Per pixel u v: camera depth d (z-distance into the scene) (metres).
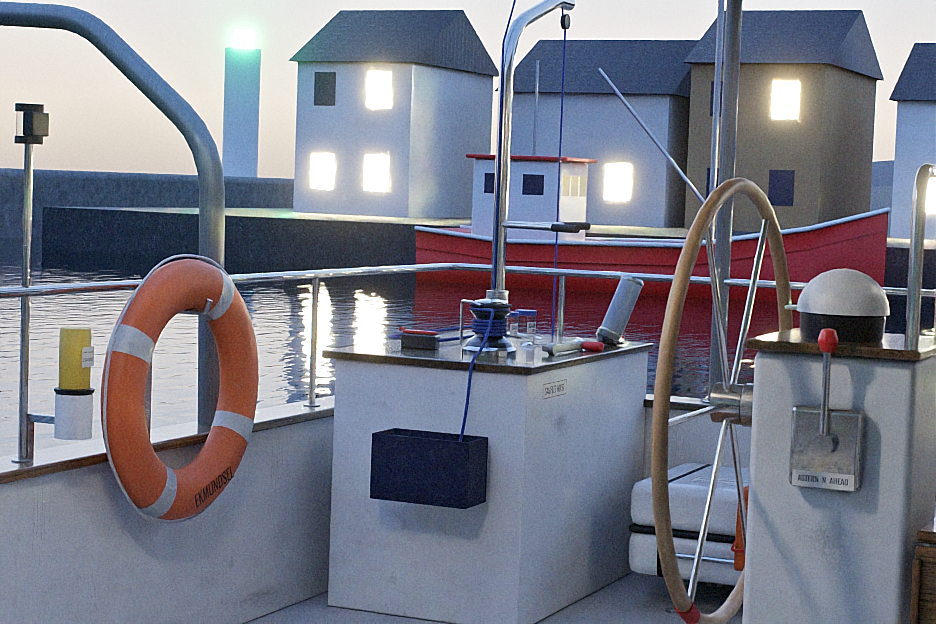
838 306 3.631
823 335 3.518
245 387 5.318
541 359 5.828
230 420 5.286
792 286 6.441
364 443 5.841
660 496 3.425
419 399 5.755
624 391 6.420
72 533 4.826
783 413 3.624
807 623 3.623
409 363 5.741
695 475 6.180
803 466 3.576
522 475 5.625
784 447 3.626
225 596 5.545
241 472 5.585
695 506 5.930
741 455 6.507
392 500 5.588
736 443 3.869
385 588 5.835
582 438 6.070
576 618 5.882
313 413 5.911
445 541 5.741
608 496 6.337
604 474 6.286
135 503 4.927
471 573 5.709
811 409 3.567
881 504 3.553
